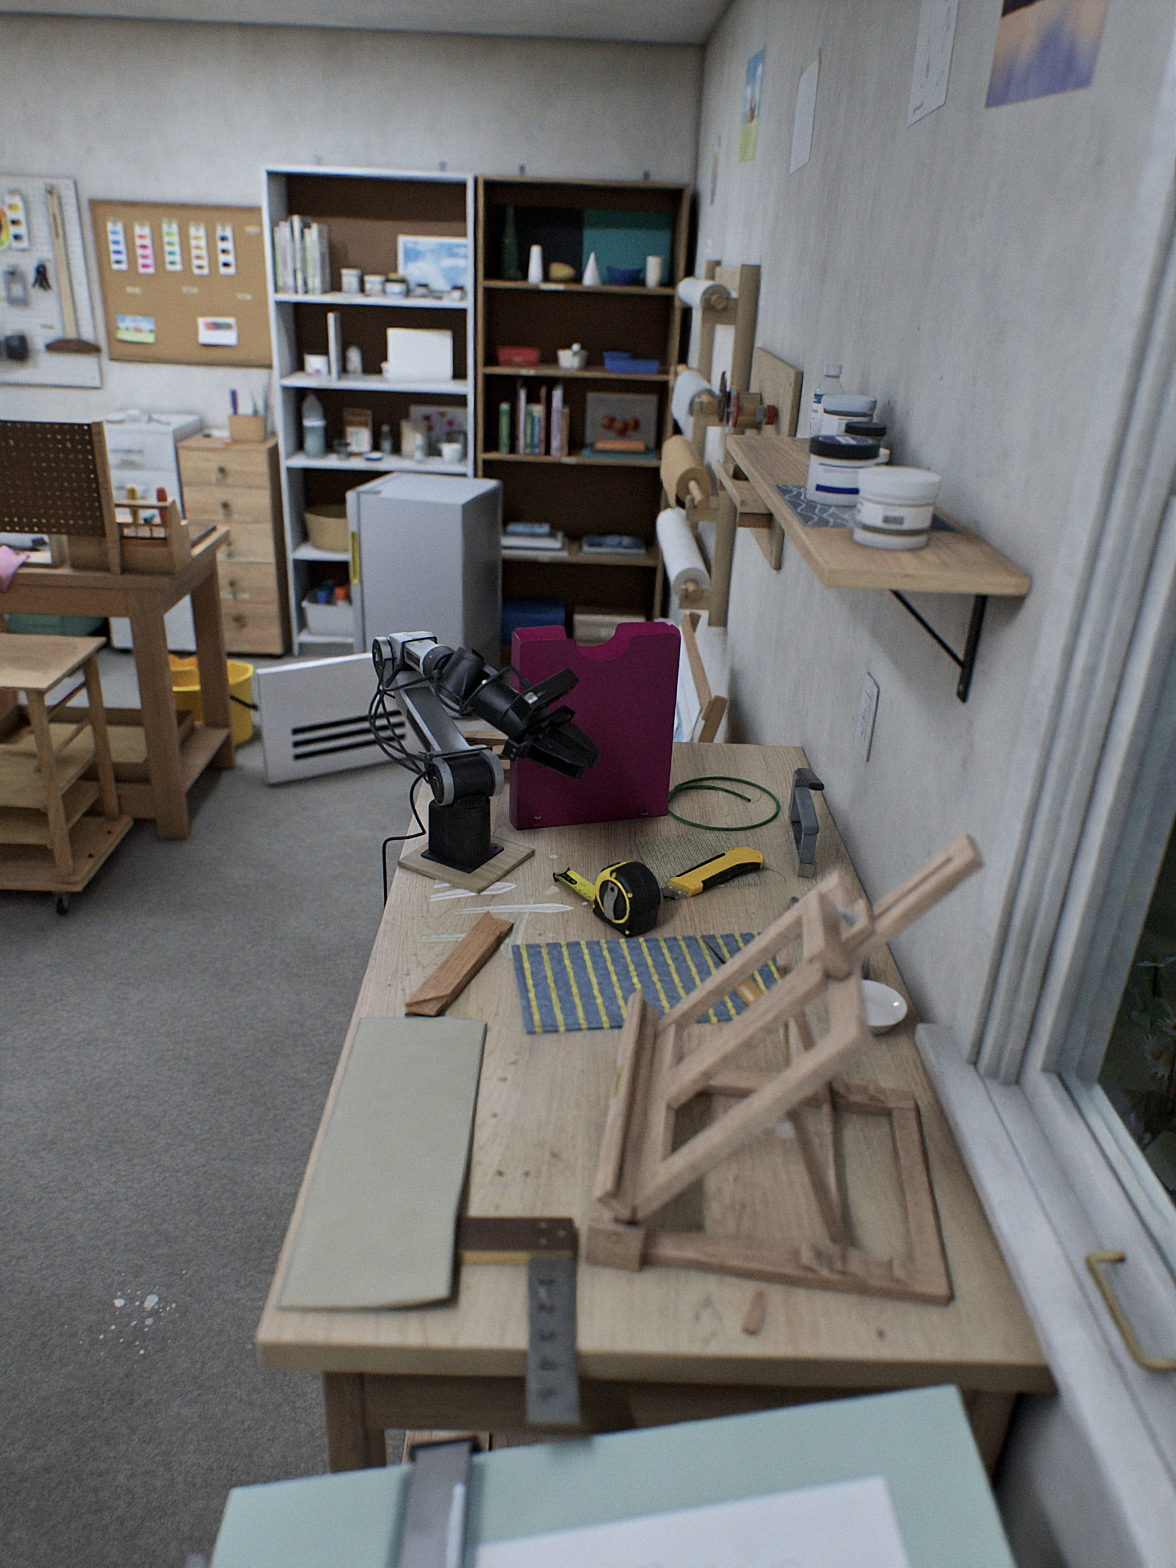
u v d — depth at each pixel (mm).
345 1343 949
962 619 1290
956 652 1306
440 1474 913
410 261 4712
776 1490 851
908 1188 1110
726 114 3665
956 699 1300
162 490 3235
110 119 4519
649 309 4803
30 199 4620
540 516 5177
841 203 1976
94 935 3064
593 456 4765
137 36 4400
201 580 3606
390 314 4814
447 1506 888
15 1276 2067
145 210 4645
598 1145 1166
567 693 1564
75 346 4838
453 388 4629
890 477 1149
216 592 3766
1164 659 938
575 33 4291
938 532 1254
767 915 1582
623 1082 1108
